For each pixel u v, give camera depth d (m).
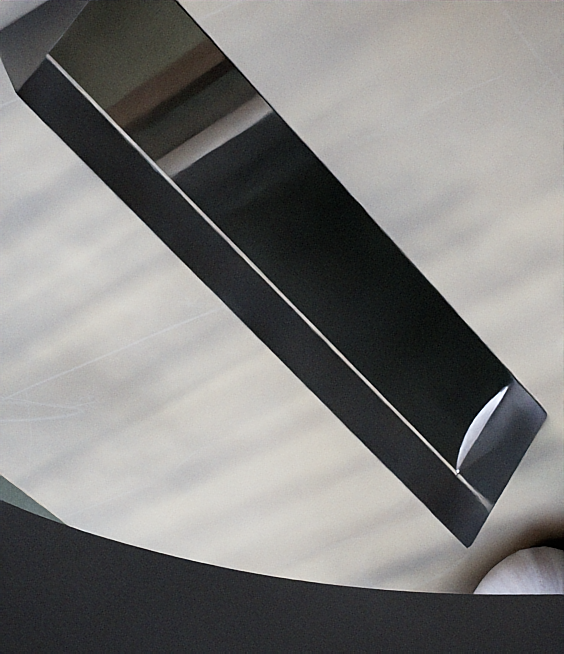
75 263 0.278
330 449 0.299
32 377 0.298
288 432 0.298
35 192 0.270
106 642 0.074
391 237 0.265
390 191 0.260
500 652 0.074
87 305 0.284
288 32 0.243
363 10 0.239
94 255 0.277
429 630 0.076
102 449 0.308
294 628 0.076
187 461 0.307
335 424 0.295
